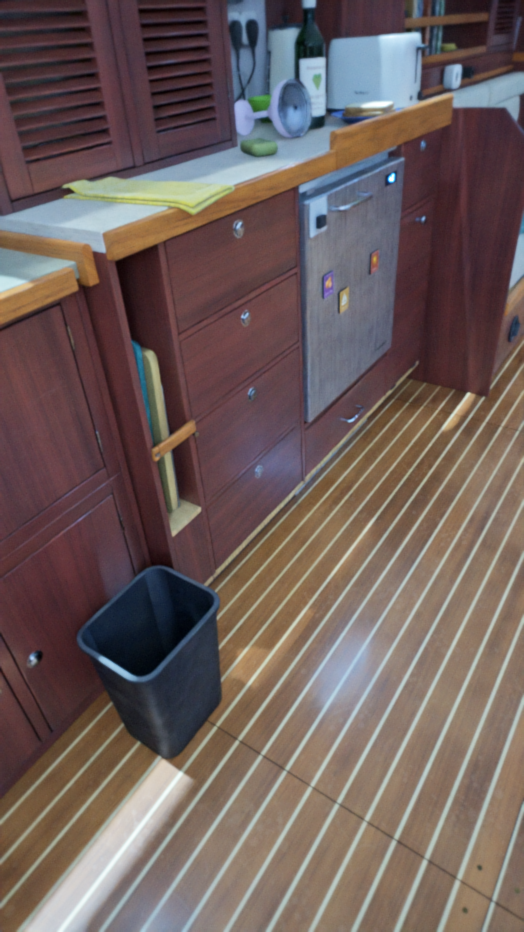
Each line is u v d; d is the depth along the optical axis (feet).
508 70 10.085
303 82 4.717
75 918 3.067
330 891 3.096
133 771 3.671
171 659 3.158
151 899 3.116
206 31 3.811
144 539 3.994
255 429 4.395
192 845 3.314
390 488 5.724
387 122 4.552
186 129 3.928
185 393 3.578
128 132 3.553
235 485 4.396
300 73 4.692
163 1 3.498
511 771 3.528
